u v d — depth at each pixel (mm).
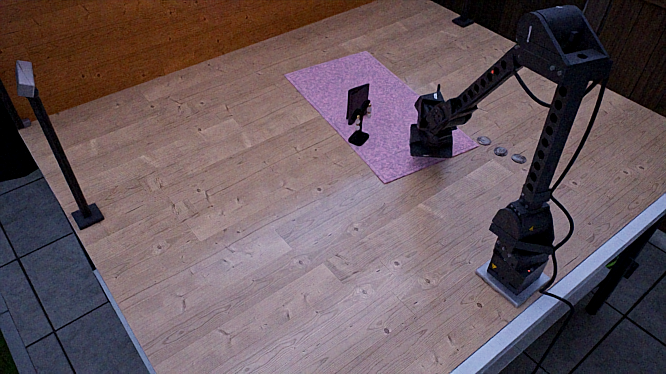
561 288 1172
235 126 1565
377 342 1068
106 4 1507
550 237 1080
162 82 1726
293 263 1207
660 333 2095
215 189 1375
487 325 1099
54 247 2360
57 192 1359
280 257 1219
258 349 1053
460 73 1789
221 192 1367
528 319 1115
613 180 1420
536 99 954
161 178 1402
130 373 1944
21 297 2172
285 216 1310
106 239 1250
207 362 1032
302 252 1230
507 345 1071
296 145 1507
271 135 1538
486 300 1143
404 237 1267
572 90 862
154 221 1293
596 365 1993
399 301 1138
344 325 1094
